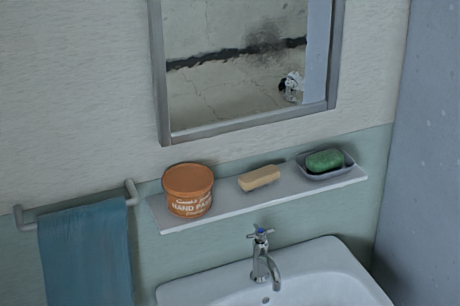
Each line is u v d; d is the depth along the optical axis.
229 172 1.352
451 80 1.227
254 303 1.442
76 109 1.136
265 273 1.438
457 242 1.319
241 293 1.413
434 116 1.306
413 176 1.428
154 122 1.215
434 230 1.392
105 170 1.228
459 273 1.334
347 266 1.478
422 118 1.348
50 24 1.035
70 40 1.064
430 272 1.441
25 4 1.001
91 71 1.109
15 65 1.048
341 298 1.490
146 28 1.107
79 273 1.227
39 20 1.024
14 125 1.104
